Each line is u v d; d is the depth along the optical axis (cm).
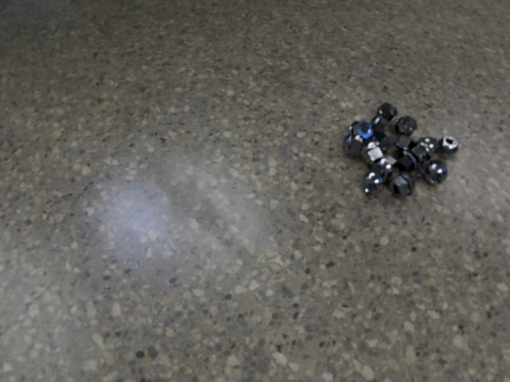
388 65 50.0
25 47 55.0
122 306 28.9
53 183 37.0
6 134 41.9
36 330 27.4
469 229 33.1
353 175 37.4
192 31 55.8
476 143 40.4
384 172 35.5
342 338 27.3
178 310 28.8
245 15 59.1
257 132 41.3
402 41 54.4
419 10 61.9
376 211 34.6
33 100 45.9
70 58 52.1
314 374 25.7
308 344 27.1
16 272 30.6
